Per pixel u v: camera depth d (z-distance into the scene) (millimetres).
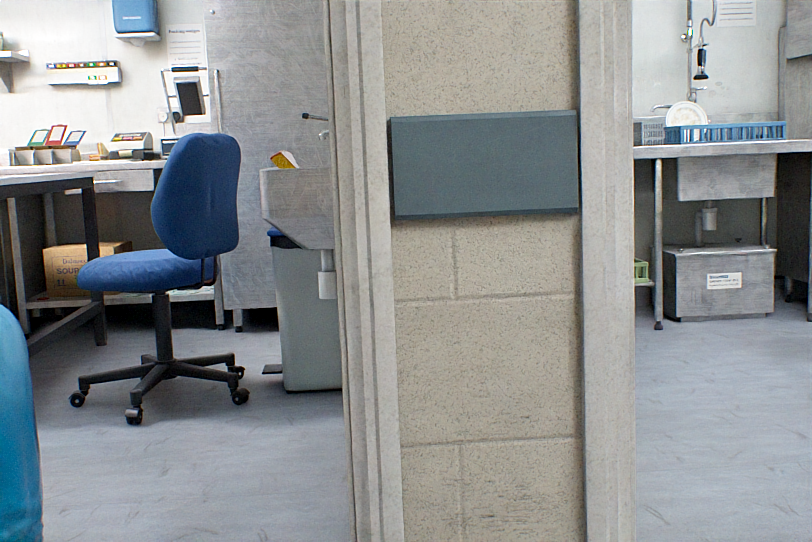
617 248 1335
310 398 3328
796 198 4593
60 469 2669
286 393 3412
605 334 1347
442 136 1292
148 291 3237
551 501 1396
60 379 3786
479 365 1362
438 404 1366
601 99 1299
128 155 4799
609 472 1378
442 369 1360
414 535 1392
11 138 5156
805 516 2123
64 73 5049
